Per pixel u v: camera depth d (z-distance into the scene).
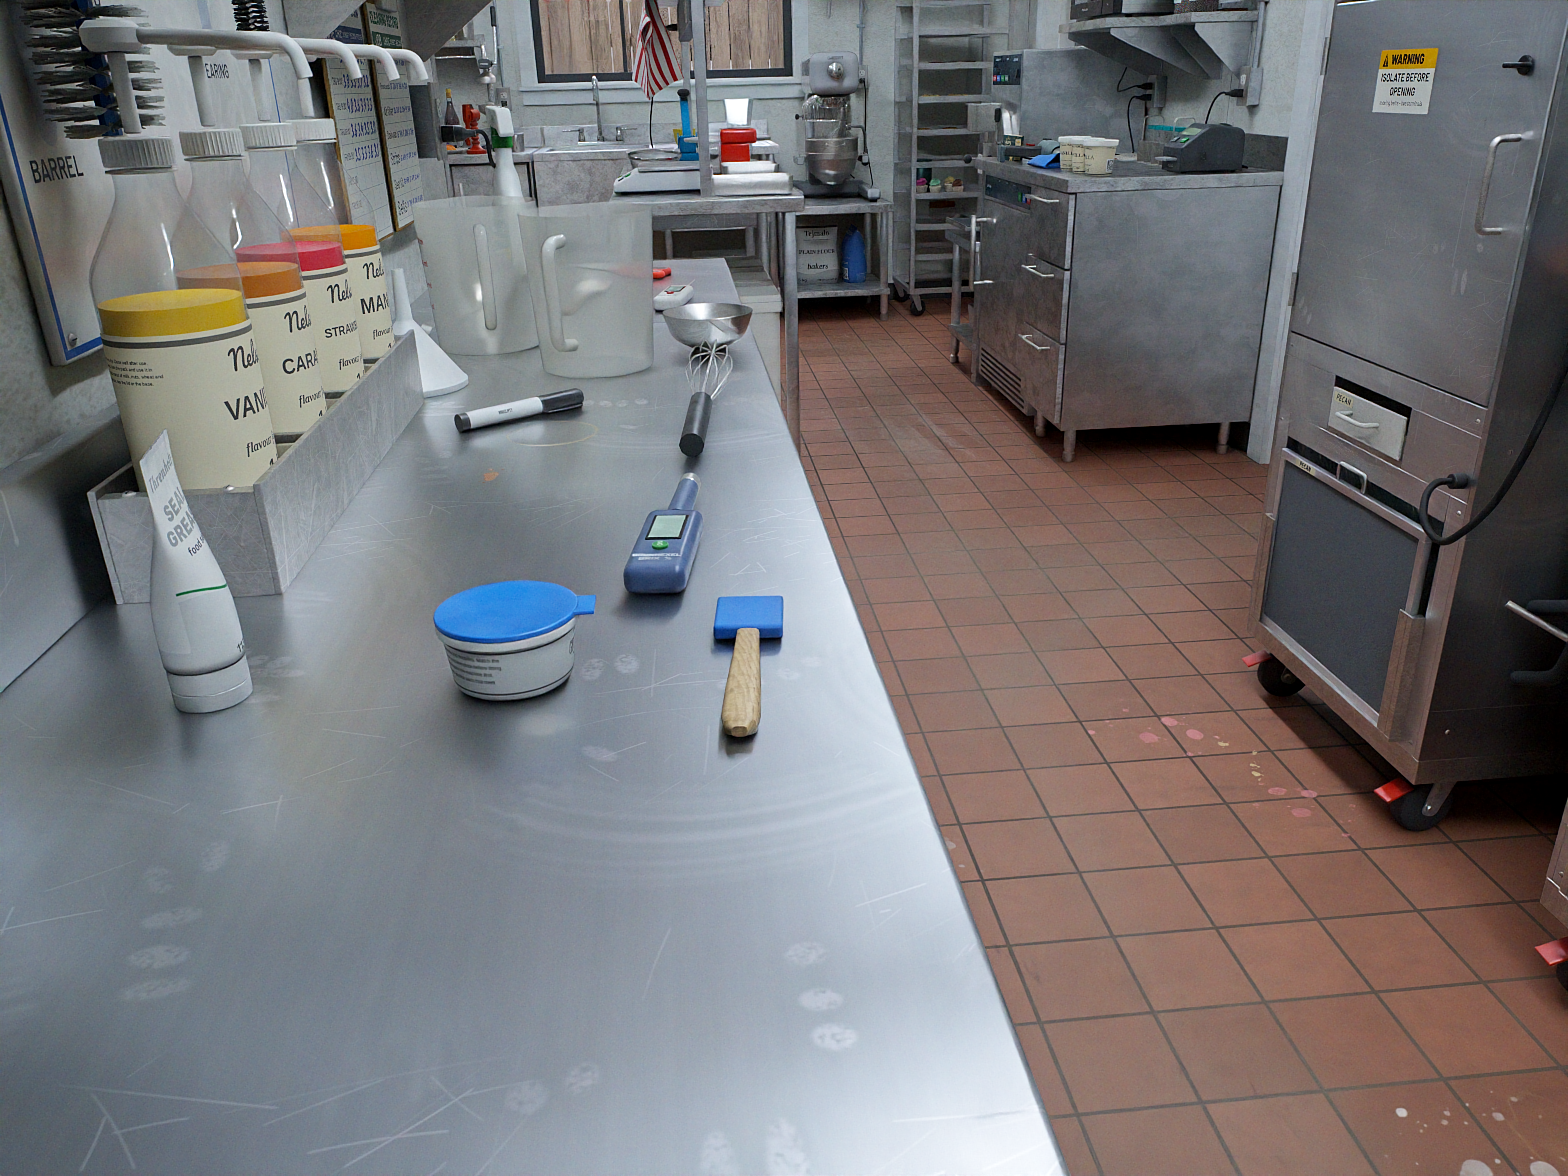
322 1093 0.386
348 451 0.942
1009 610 2.900
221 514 0.747
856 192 6.507
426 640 0.701
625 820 0.524
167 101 0.942
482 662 0.614
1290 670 2.302
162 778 0.567
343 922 0.465
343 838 0.517
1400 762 1.958
